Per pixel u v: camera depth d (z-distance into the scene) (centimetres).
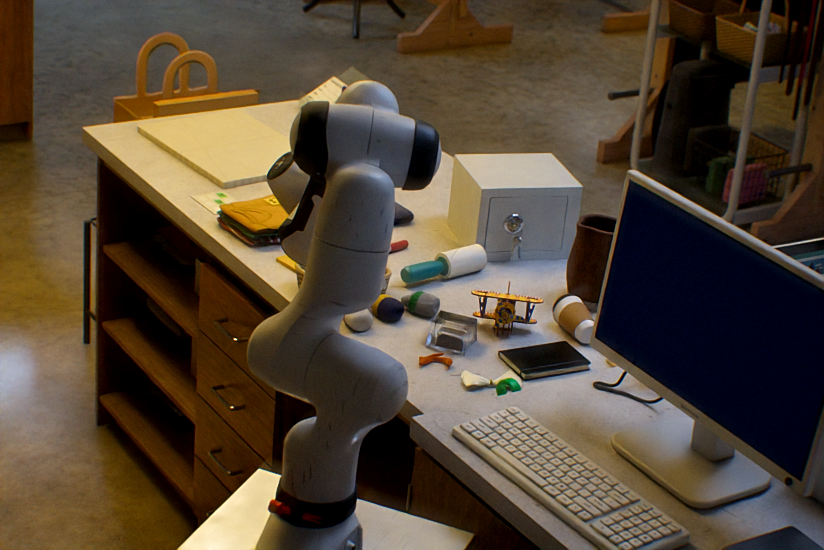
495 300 336.8
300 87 720.0
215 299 360.3
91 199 586.3
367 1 859.1
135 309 434.0
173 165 390.3
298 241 268.5
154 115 431.3
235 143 402.0
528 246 355.2
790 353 242.9
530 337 322.7
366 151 232.4
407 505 282.9
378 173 228.9
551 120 707.9
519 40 816.3
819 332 237.6
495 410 280.3
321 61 757.0
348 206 226.9
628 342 274.3
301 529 240.8
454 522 271.6
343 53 771.1
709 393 258.4
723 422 256.2
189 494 398.4
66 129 649.2
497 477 260.4
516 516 253.8
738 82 693.5
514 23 844.3
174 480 403.5
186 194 374.5
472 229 353.2
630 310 273.3
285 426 346.0
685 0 619.9
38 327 492.8
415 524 263.2
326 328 236.1
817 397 238.8
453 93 730.1
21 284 518.6
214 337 363.9
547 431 270.0
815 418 239.4
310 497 240.4
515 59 785.9
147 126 408.1
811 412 240.0
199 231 359.1
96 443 435.1
